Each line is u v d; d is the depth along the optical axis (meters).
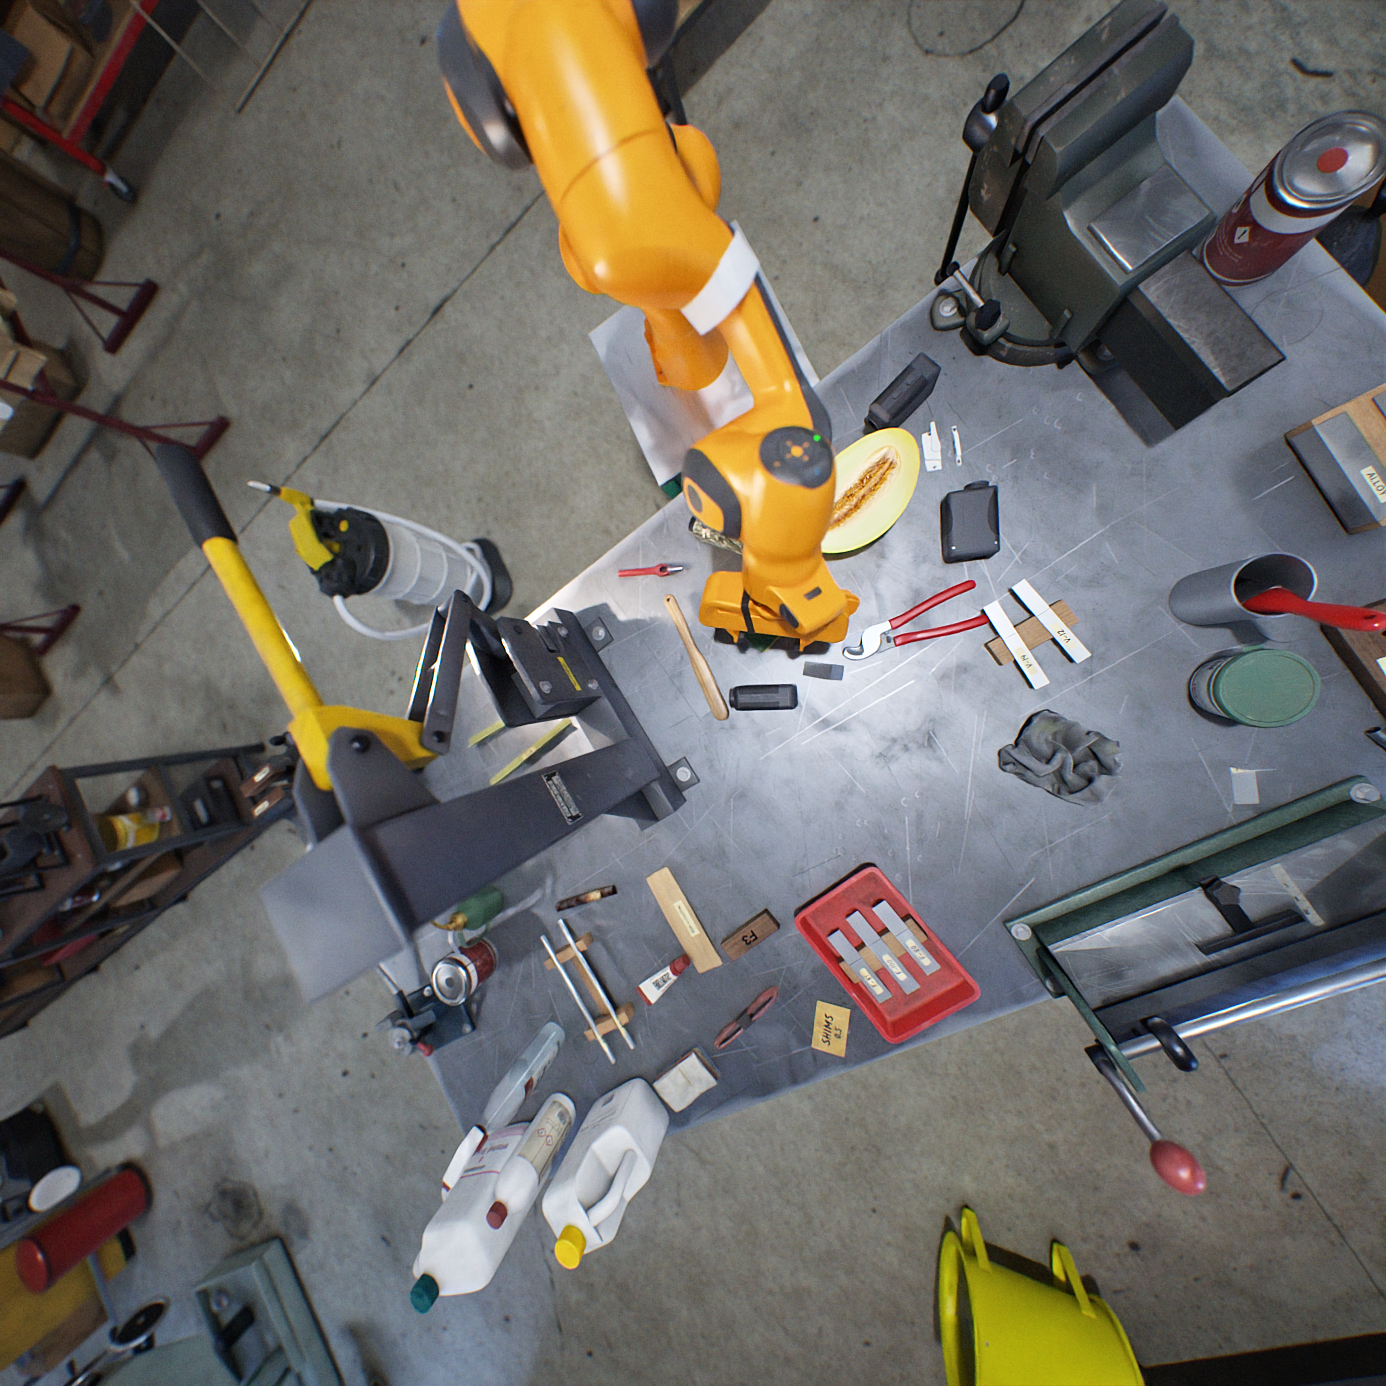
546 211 1.953
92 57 2.300
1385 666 0.655
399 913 0.355
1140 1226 1.496
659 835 1.003
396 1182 2.406
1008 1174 1.598
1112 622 0.762
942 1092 1.648
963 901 0.841
